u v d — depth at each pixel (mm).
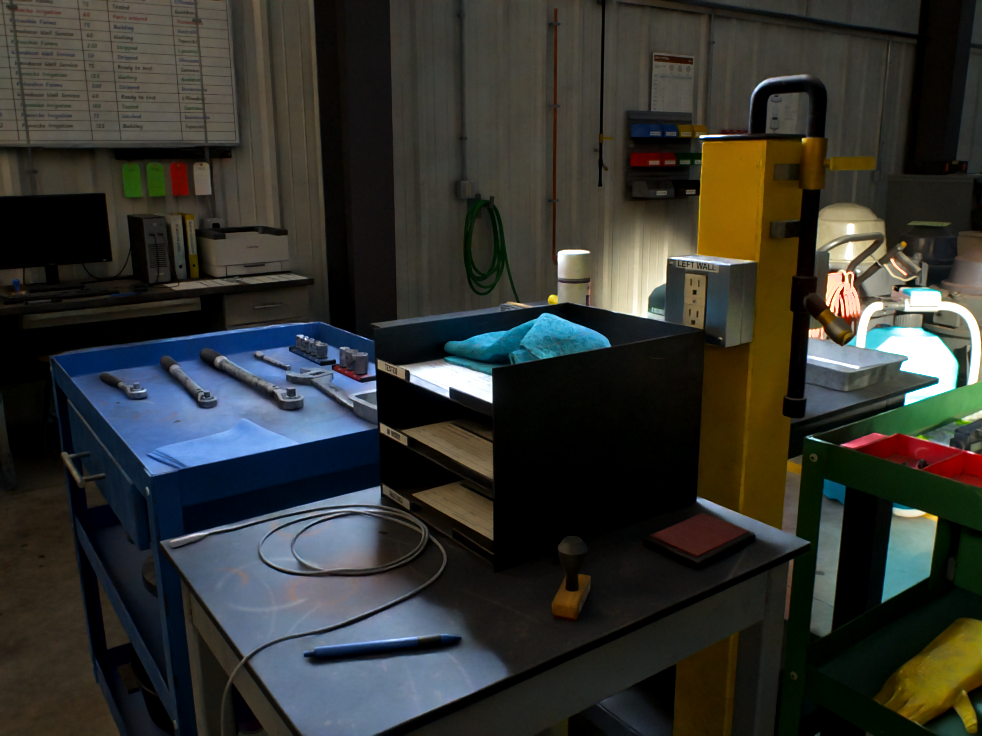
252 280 3805
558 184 5539
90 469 1458
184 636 1093
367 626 803
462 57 4892
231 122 4196
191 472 1062
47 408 3683
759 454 1114
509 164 5279
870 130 7503
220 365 1733
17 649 2237
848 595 1710
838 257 4134
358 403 1397
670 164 5829
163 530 1050
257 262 3937
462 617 817
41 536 2923
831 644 1292
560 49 5344
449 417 1142
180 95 4031
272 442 1265
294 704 687
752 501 1125
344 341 1908
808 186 1003
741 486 1108
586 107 5555
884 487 1066
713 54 6154
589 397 937
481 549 919
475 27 4954
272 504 1283
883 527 1665
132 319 4051
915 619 1410
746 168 1029
